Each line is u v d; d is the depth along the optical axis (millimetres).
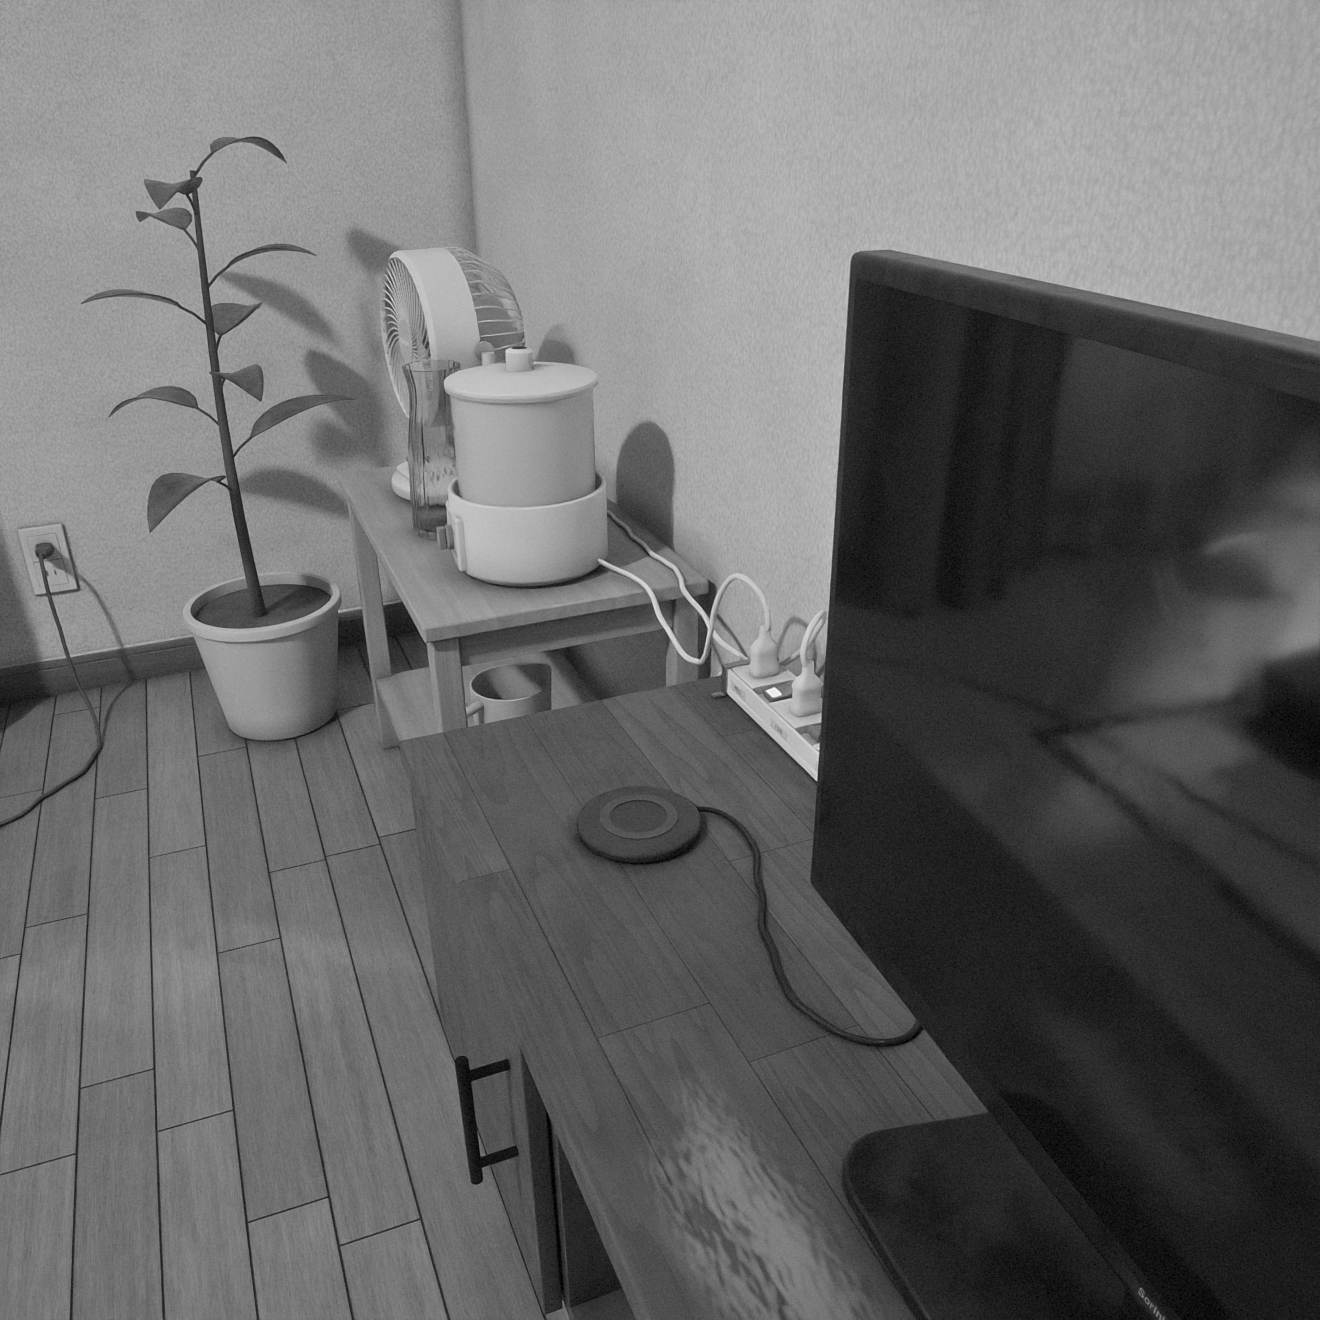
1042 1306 495
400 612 2156
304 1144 1096
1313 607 322
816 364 962
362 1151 1089
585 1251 813
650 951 733
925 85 759
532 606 1169
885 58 794
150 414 1843
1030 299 420
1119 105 609
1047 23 646
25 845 1552
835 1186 569
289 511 2002
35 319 1719
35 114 1608
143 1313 933
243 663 1716
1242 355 332
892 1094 623
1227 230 562
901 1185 555
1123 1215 451
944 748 529
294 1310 938
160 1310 936
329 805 1641
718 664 1280
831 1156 586
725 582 1025
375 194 1840
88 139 1648
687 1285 521
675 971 716
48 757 1767
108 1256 982
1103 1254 469
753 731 991
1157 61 580
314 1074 1178
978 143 721
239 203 1766
